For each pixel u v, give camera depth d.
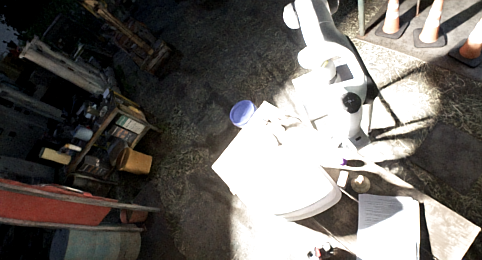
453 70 1.474
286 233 0.915
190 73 3.458
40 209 1.482
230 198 2.041
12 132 4.734
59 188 1.604
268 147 1.159
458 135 1.291
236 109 2.205
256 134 1.240
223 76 2.950
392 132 1.551
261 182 1.092
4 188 1.190
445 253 0.600
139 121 2.778
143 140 3.306
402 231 0.688
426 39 1.650
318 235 0.845
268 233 1.706
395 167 1.441
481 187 1.107
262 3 3.334
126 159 2.616
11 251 2.769
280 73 2.427
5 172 3.808
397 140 1.510
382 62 1.842
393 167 1.448
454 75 1.461
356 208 0.818
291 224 0.922
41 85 5.295
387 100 1.677
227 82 2.843
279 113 1.227
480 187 1.110
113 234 2.136
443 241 0.618
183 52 3.952
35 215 1.478
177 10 5.332
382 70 1.810
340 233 0.806
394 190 0.773
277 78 2.419
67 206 1.634
